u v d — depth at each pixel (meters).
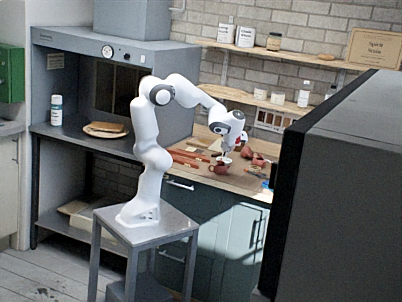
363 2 2.649
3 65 2.852
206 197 2.648
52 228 3.224
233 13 2.970
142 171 2.806
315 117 0.532
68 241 3.495
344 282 0.477
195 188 2.666
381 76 0.916
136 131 2.185
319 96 2.861
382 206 0.444
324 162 0.457
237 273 2.684
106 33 3.002
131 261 2.160
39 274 3.092
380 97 0.692
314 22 2.779
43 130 3.016
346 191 0.455
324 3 2.734
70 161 3.533
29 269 3.132
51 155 3.331
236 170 2.727
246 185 2.529
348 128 0.492
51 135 2.998
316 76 2.842
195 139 3.122
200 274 2.783
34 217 3.266
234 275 2.695
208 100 2.375
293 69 2.890
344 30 2.721
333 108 0.593
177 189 2.718
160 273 2.906
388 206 0.442
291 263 0.496
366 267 0.464
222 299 2.766
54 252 3.344
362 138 0.460
